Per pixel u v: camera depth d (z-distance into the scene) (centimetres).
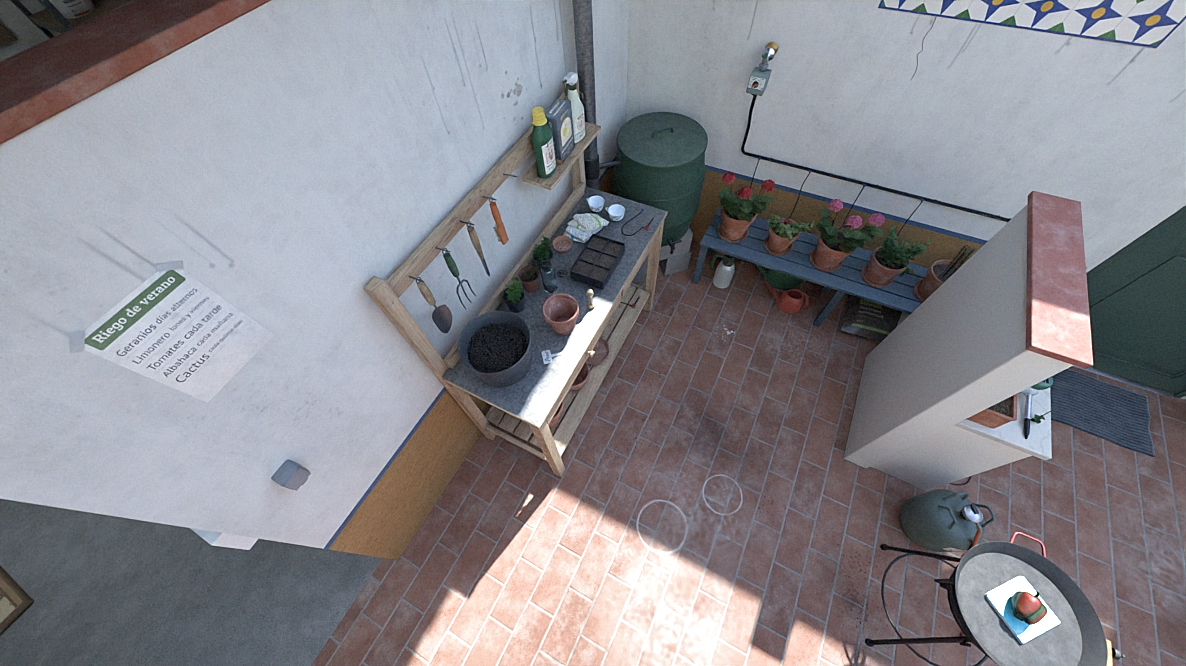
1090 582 196.6
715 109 234.4
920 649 187.1
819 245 237.1
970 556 148.6
